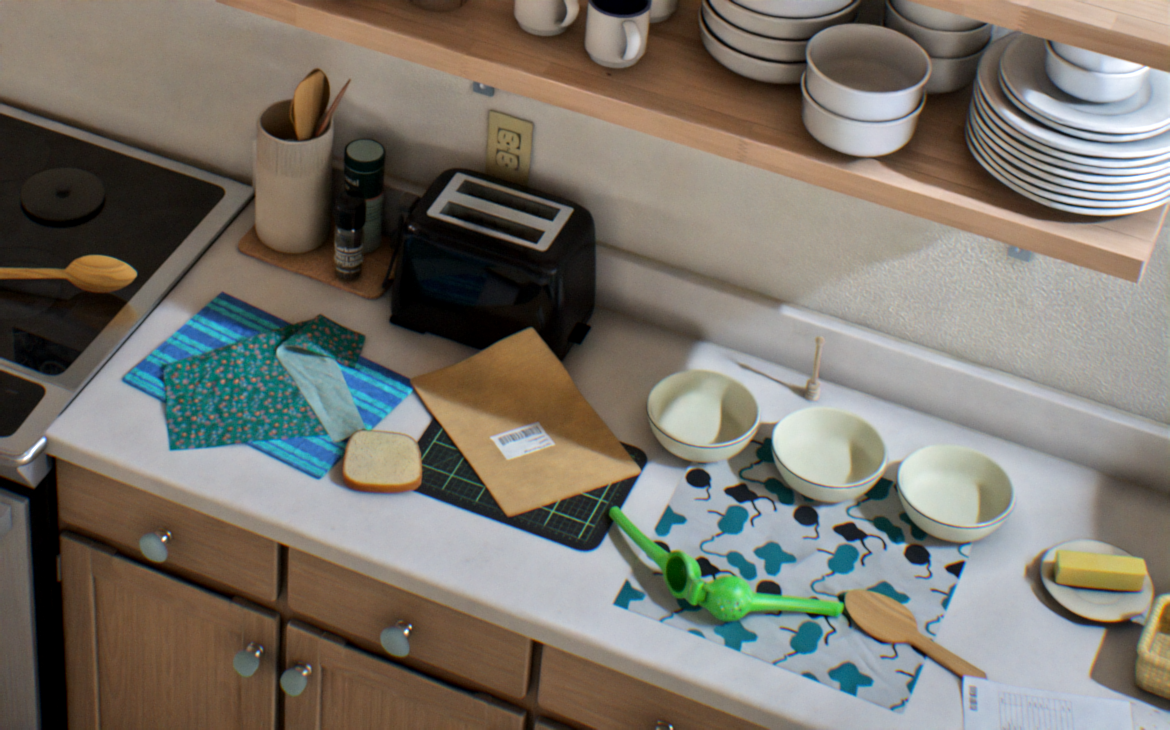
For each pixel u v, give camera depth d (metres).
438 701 3.497
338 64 3.853
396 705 3.552
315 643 3.549
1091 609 3.348
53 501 3.672
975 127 3.129
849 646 3.292
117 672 3.790
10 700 3.836
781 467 3.488
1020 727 3.194
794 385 3.708
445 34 3.352
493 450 3.554
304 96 3.742
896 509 3.505
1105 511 3.522
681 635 3.295
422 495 3.484
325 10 3.386
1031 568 3.425
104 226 3.919
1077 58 3.041
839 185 3.160
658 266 3.764
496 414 3.616
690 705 3.287
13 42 4.128
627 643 3.279
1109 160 3.017
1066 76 3.062
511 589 3.347
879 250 3.590
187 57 3.980
